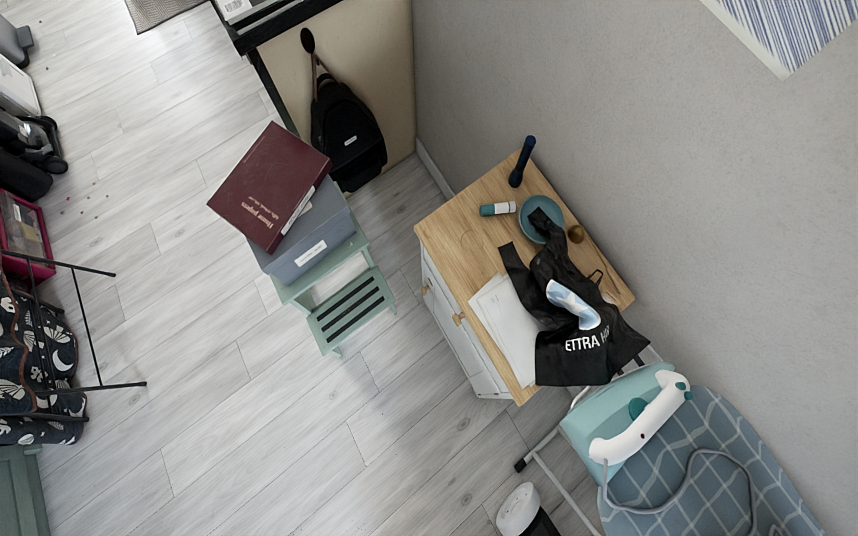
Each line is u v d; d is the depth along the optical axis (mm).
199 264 1665
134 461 1404
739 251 566
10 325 1136
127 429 1441
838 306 479
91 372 1510
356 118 1208
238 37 895
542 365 762
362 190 1793
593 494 1374
